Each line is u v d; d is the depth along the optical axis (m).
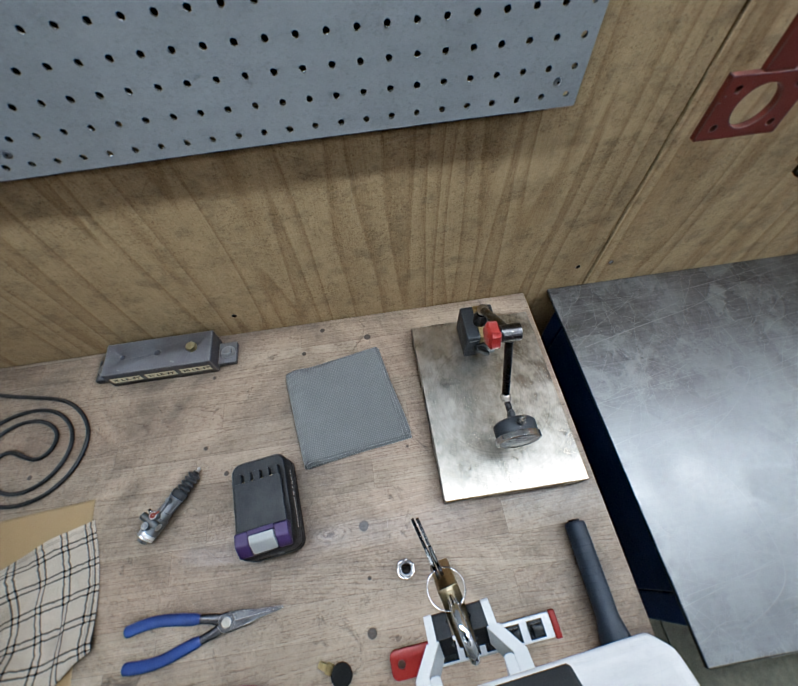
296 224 0.512
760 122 0.426
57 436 0.613
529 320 0.687
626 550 0.634
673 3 0.354
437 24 0.324
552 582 0.492
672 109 0.445
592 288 0.715
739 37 0.387
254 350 0.681
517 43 0.345
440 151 0.450
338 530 0.533
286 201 0.479
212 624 0.479
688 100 0.440
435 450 0.556
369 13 0.311
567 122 0.442
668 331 0.663
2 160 0.366
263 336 0.695
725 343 0.647
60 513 0.559
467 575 0.500
